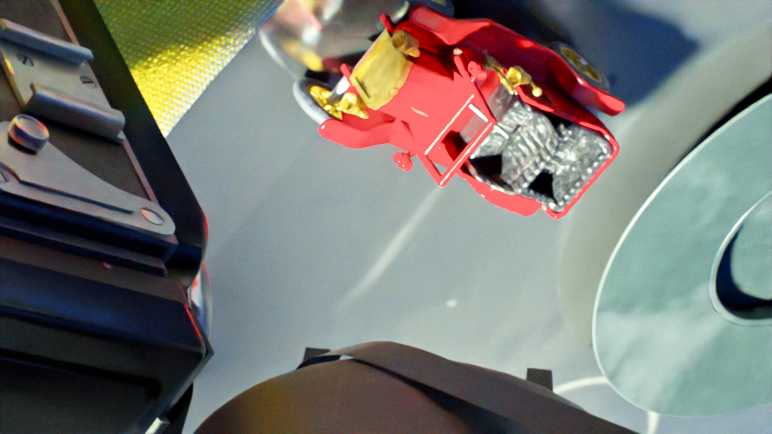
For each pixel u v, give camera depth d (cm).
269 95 45.3
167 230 28.6
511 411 24.2
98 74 32.8
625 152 52.3
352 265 50.7
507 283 54.1
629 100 50.9
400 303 52.7
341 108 44.0
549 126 45.0
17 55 30.2
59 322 25.8
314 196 48.3
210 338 50.3
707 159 52.0
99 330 26.3
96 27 34.3
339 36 44.9
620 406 60.9
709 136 51.5
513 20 47.0
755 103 51.3
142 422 27.9
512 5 46.6
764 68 52.4
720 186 53.1
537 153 45.3
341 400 25.3
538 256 53.9
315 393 25.6
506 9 46.6
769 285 59.0
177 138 45.0
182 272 30.3
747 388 60.9
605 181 52.8
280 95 45.4
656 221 52.9
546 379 29.5
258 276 49.5
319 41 44.8
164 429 28.3
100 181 28.5
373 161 48.3
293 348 52.1
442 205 50.6
